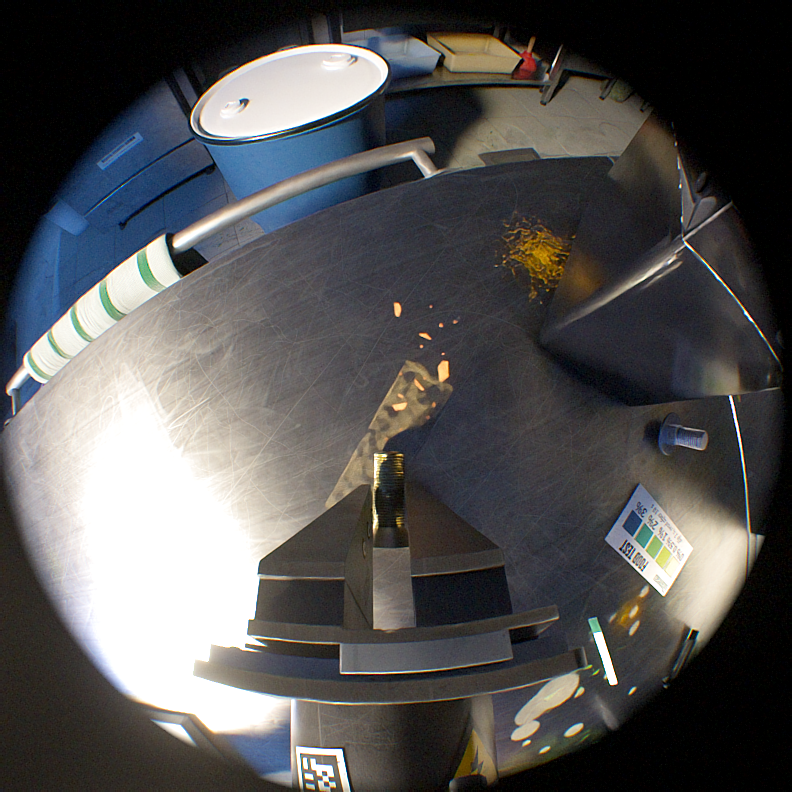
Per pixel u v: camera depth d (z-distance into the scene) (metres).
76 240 1.152
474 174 0.215
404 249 0.207
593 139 1.241
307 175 0.227
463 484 0.193
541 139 1.221
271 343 0.200
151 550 0.185
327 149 0.498
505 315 0.204
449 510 0.126
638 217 0.101
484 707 0.066
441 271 0.206
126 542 0.185
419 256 0.207
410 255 0.207
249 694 0.174
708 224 0.052
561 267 0.208
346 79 0.444
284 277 0.205
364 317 0.202
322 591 0.084
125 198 0.951
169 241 0.221
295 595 0.083
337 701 0.058
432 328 0.202
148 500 0.189
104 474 0.189
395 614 0.185
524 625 0.069
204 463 0.192
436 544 0.097
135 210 1.051
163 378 0.197
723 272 0.059
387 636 0.071
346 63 0.442
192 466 0.192
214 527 0.188
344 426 0.196
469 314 0.203
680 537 0.188
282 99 0.437
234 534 0.188
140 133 0.706
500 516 0.191
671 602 0.183
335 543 0.103
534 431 0.197
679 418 0.191
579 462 0.195
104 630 0.174
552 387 0.200
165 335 0.200
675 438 0.181
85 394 0.195
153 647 0.175
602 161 0.223
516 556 0.189
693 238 0.060
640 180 0.106
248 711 0.172
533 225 0.211
